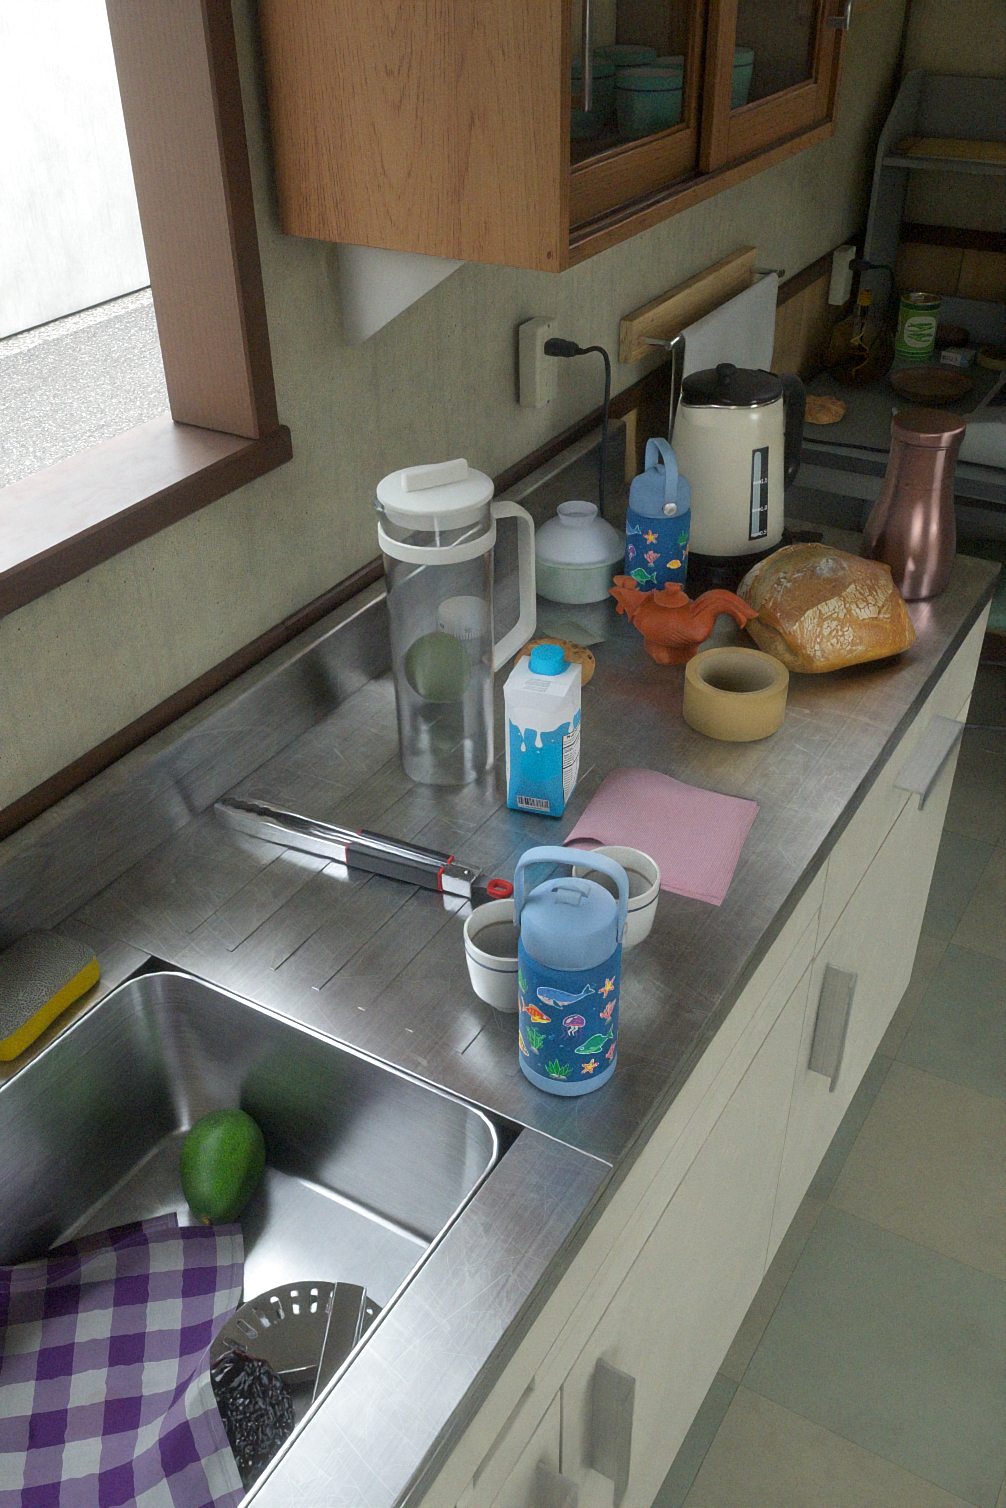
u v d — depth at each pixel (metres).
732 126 1.280
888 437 2.279
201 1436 0.914
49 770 1.139
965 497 2.174
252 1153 1.089
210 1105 1.159
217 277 1.164
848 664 1.443
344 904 1.160
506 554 1.649
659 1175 1.058
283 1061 1.073
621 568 1.600
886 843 1.533
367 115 1.078
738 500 1.591
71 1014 1.058
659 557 1.523
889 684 1.439
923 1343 1.677
